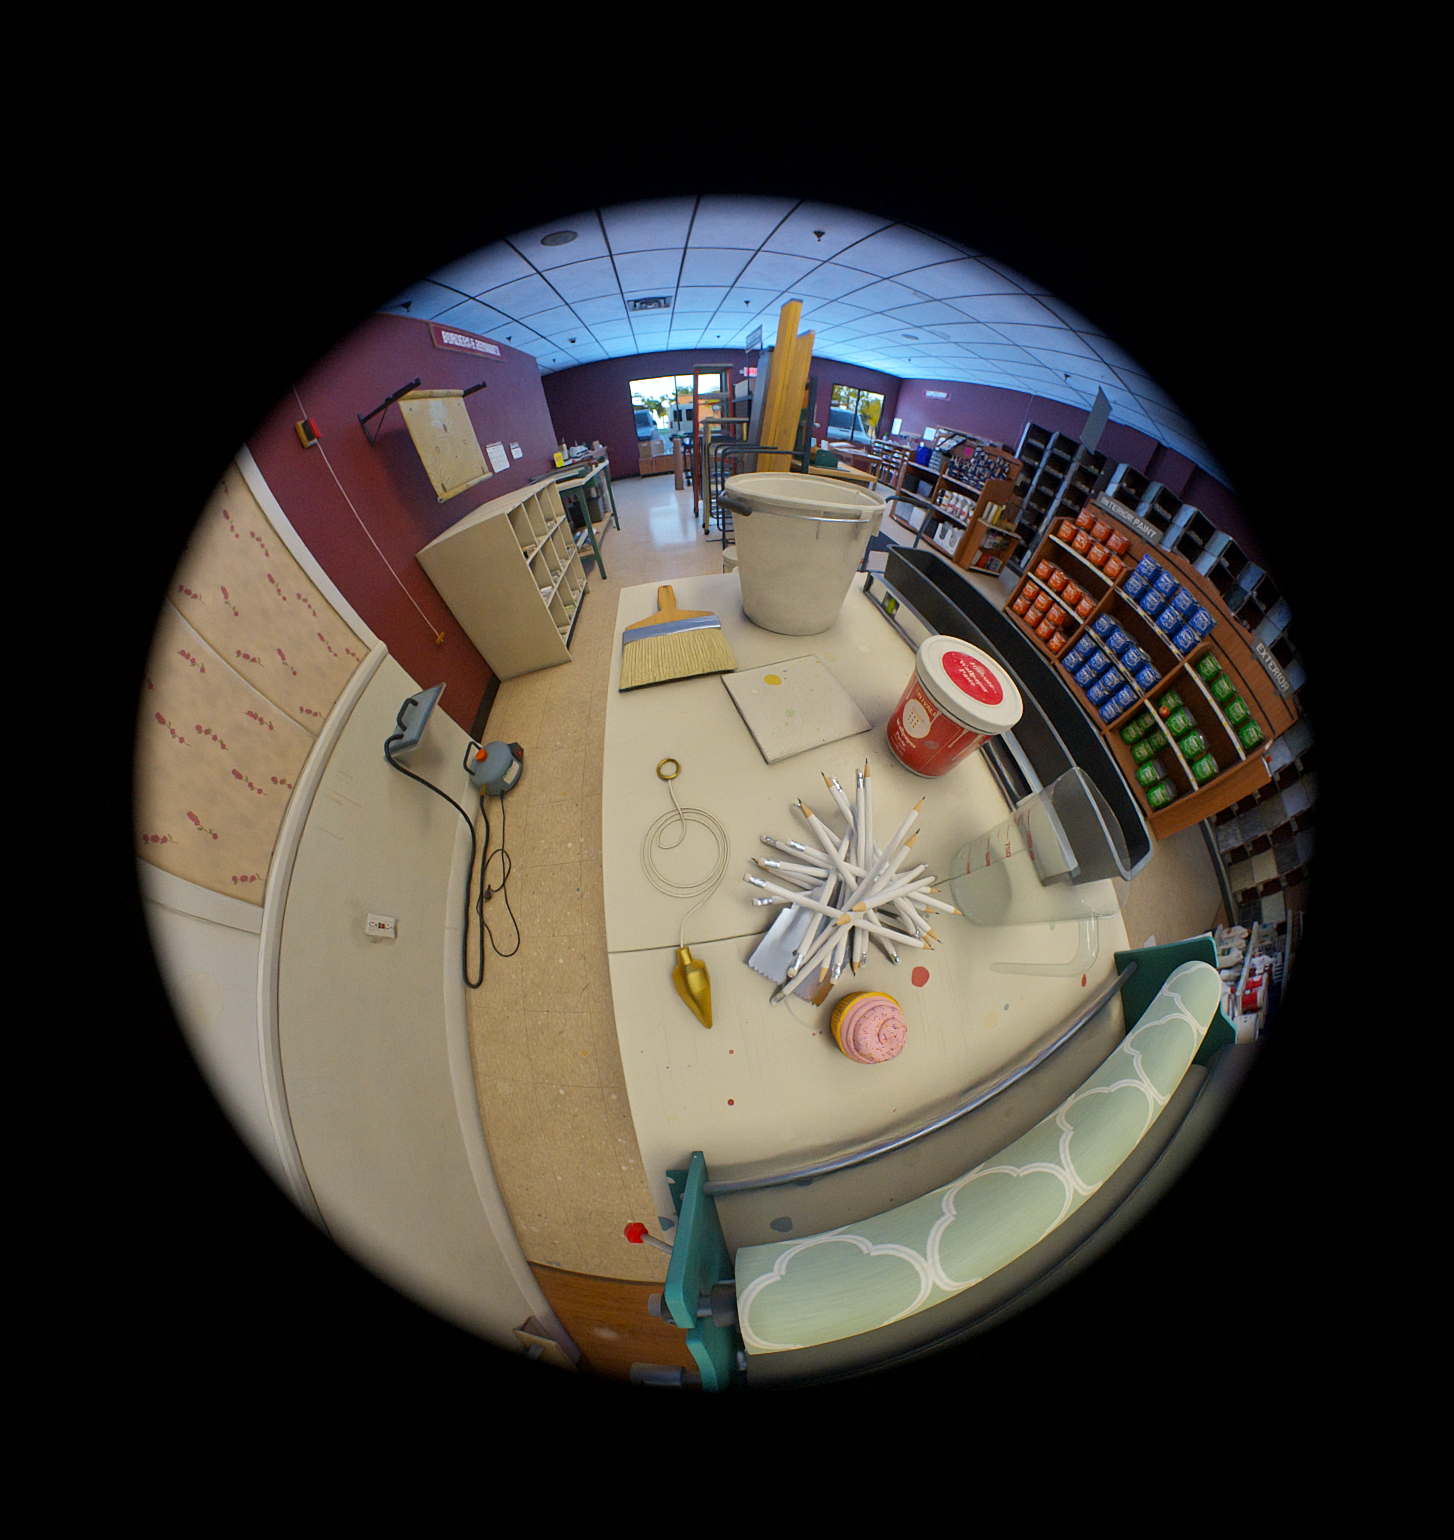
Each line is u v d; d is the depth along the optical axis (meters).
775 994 0.237
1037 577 1.677
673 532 2.817
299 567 0.284
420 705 0.843
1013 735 0.300
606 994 0.967
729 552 1.796
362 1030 0.421
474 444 0.833
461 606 1.197
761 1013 0.230
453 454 0.721
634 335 1.757
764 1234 0.120
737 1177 0.156
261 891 0.249
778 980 0.232
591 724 1.520
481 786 1.223
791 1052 0.212
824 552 0.305
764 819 0.311
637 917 0.269
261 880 0.256
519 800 1.330
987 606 0.389
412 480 0.659
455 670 1.281
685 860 0.293
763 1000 0.235
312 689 0.443
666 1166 0.161
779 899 0.251
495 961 0.995
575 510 2.376
